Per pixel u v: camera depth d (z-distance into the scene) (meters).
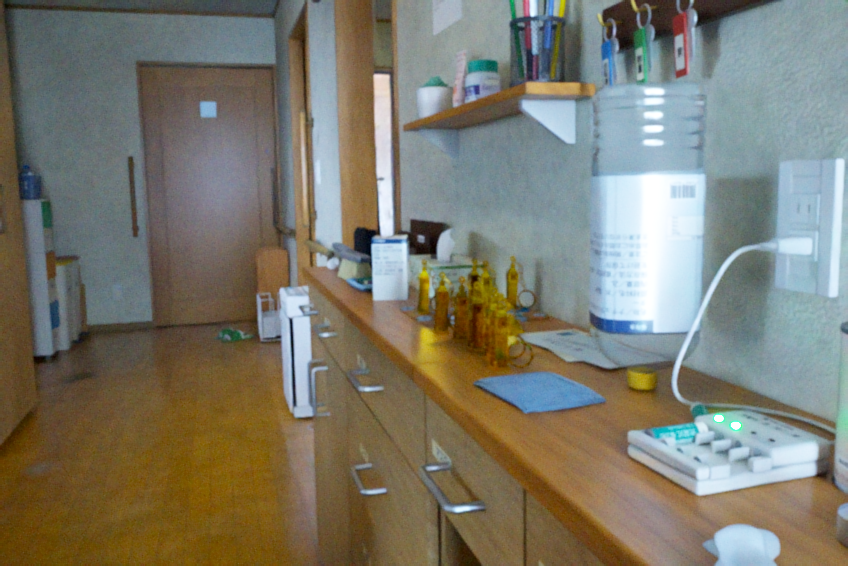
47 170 5.597
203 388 4.108
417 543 1.003
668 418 0.689
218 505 2.582
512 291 1.278
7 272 3.345
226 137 5.956
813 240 0.675
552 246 1.223
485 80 1.340
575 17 1.107
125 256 5.811
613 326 0.747
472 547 0.775
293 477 2.820
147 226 5.816
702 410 0.662
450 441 0.831
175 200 5.910
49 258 4.884
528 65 1.095
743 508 0.497
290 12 4.744
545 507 0.555
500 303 0.874
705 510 0.495
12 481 2.829
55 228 5.657
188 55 5.763
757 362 0.768
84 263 5.739
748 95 0.761
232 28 5.823
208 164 5.944
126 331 5.821
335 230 3.421
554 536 0.576
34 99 5.520
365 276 1.706
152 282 5.874
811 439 0.548
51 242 5.002
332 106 3.323
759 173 0.751
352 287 1.629
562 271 1.192
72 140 5.618
